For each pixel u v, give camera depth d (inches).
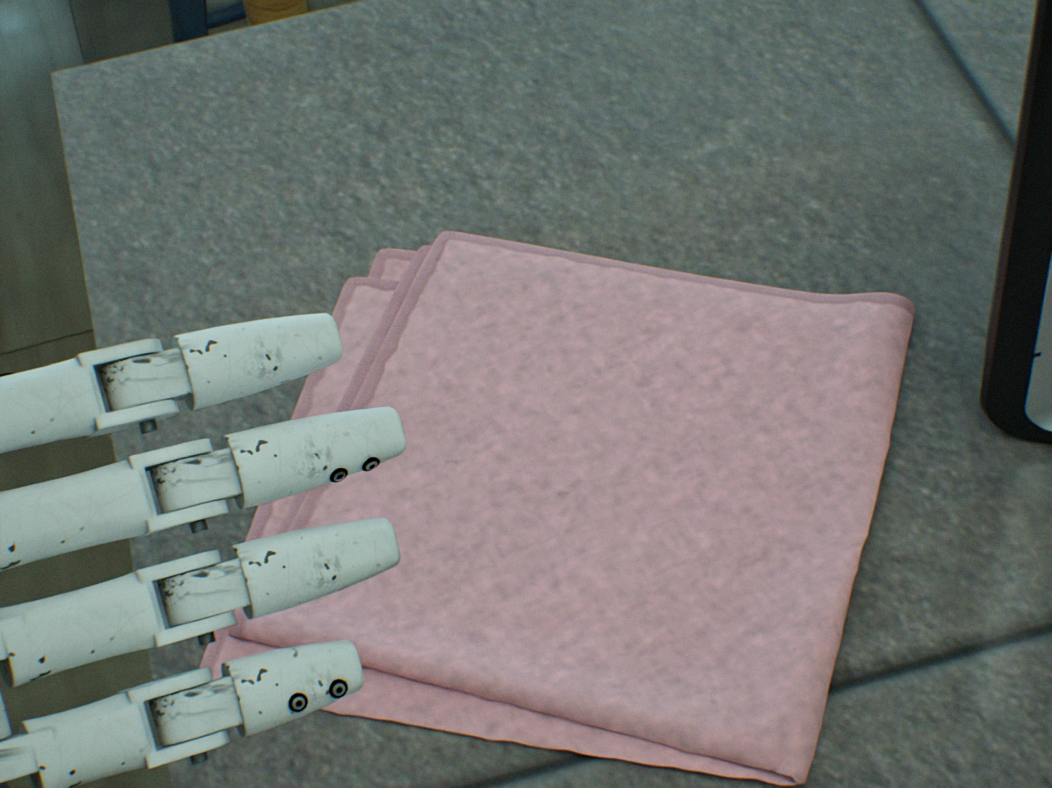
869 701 20.28
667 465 22.30
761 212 25.08
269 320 14.07
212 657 21.18
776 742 19.64
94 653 13.24
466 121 26.71
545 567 21.52
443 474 22.49
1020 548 21.37
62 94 27.81
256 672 13.56
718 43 27.33
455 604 21.30
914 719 20.10
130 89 27.75
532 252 24.82
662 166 25.80
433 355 23.71
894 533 21.64
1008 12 27.24
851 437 22.29
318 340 14.09
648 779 19.91
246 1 54.34
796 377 23.00
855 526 21.42
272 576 13.70
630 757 19.99
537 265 24.61
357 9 28.51
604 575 21.38
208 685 13.47
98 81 27.93
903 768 19.75
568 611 21.12
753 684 20.18
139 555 22.32
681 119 26.37
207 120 27.18
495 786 20.00
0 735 12.86
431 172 26.10
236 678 13.51
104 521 13.37
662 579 21.28
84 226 25.98
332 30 28.24
